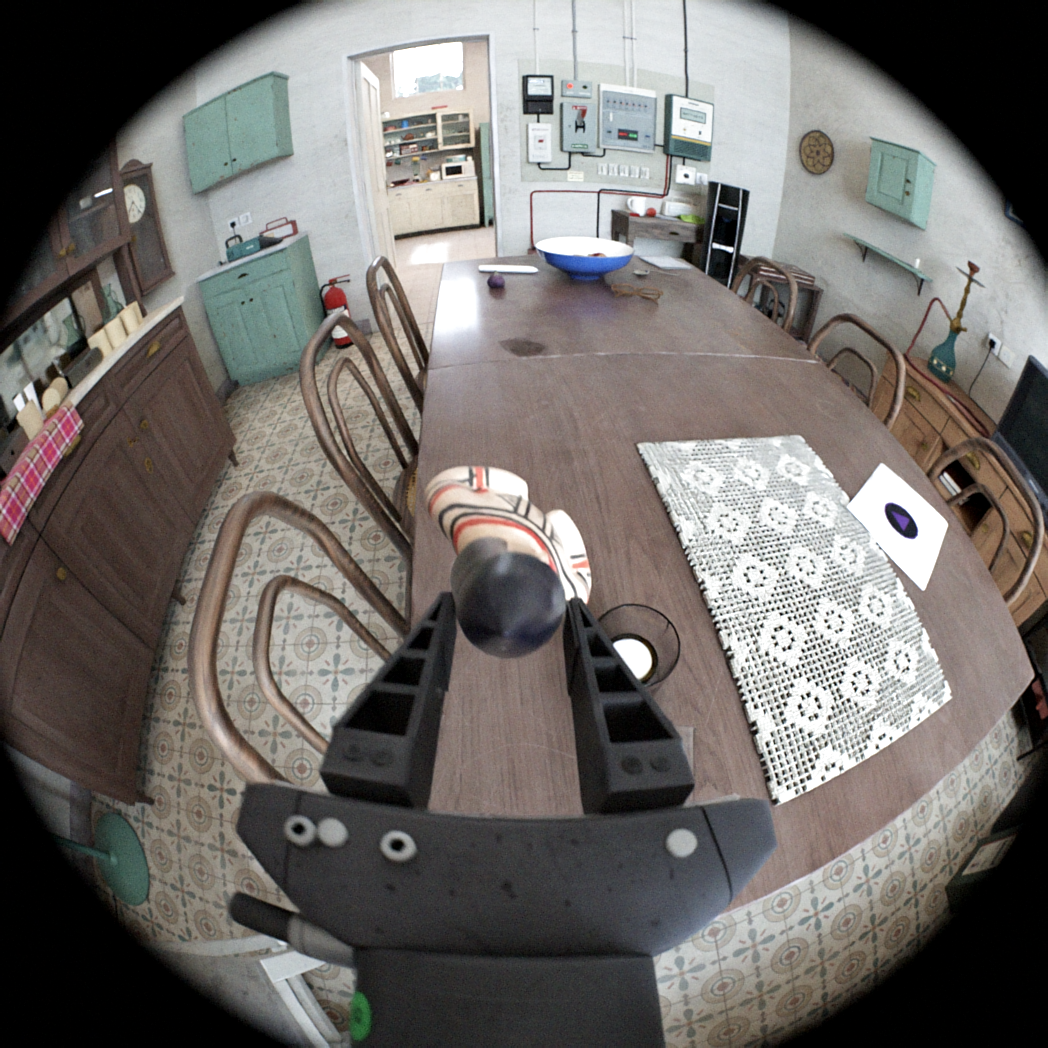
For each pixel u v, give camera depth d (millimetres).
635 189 2126
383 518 778
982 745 747
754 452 574
